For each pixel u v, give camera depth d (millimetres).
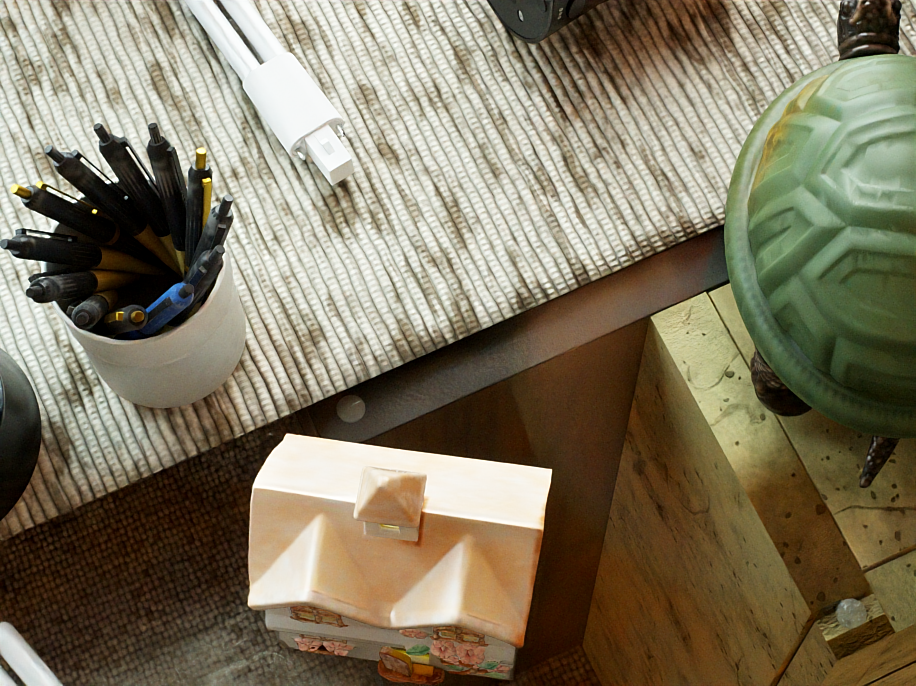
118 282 843
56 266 819
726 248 842
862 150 782
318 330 884
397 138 920
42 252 779
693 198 905
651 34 939
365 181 912
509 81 931
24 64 940
